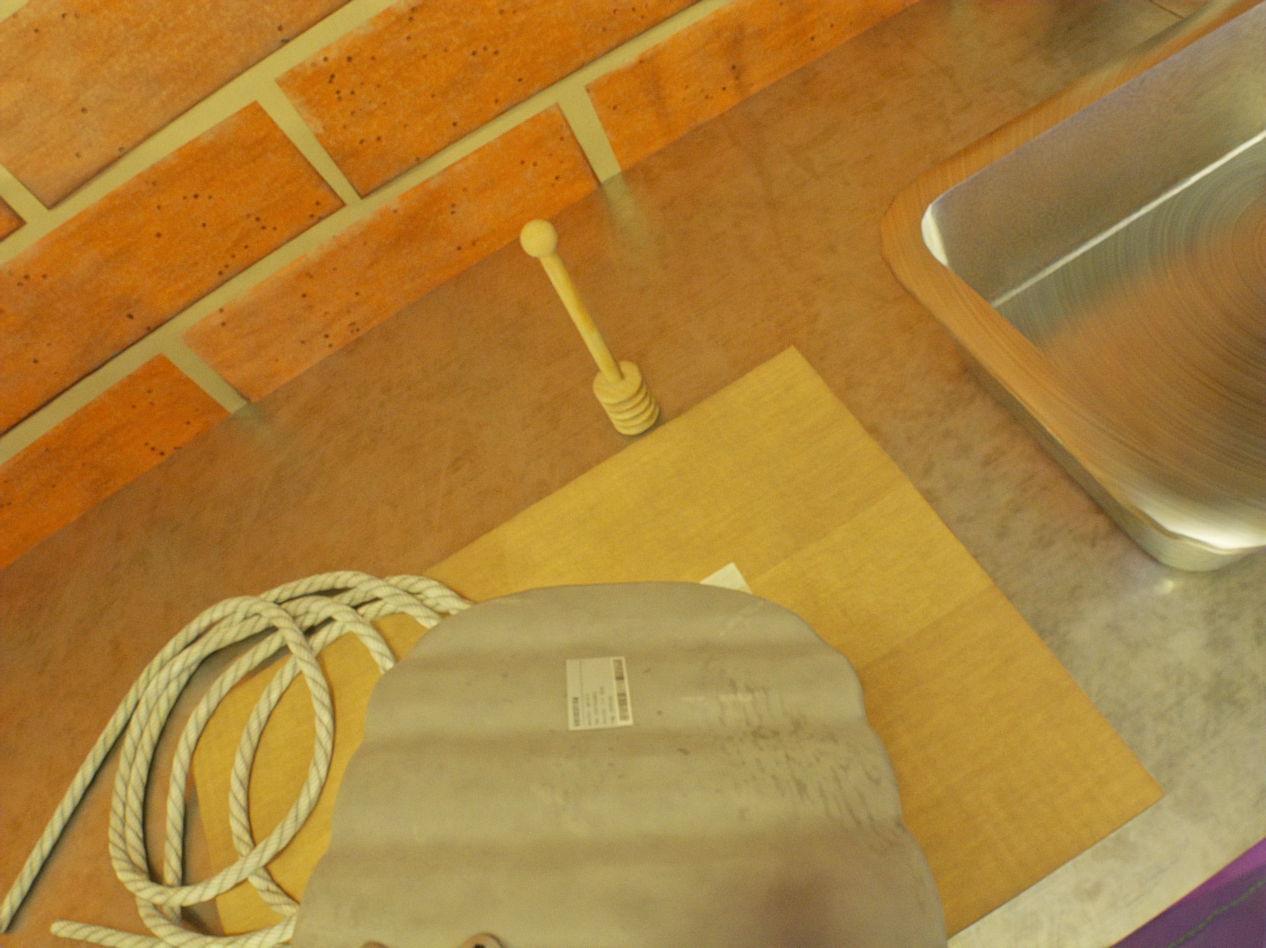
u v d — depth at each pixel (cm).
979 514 31.4
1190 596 27.5
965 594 29.6
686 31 43.7
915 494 32.1
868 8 47.0
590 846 13.4
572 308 32.8
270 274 43.3
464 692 16.6
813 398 35.7
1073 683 27.0
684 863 12.9
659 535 34.7
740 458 35.3
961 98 42.7
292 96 37.7
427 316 46.6
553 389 41.0
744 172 44.7
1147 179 34.7
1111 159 33.2
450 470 40.5
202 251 40.8
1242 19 31.3
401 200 43.5
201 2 33.6
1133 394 31.4
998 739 26.9
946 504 32.0
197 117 36.9
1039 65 42.3
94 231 37.9
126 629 41.9
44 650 43.0
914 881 12.4
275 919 31.1
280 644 37.8
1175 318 32.4
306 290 44.4
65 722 40.0
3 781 39.4
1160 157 34.2
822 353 37.3
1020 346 26.9
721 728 15.7
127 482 47.6
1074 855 24.4
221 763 35.5
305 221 42.1
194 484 45.7
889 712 28.4
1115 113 31.8
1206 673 26.2
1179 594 27.7
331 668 36.3
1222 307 32.0
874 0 46.8
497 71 40.9
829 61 47.3
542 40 40.7
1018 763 26.3
